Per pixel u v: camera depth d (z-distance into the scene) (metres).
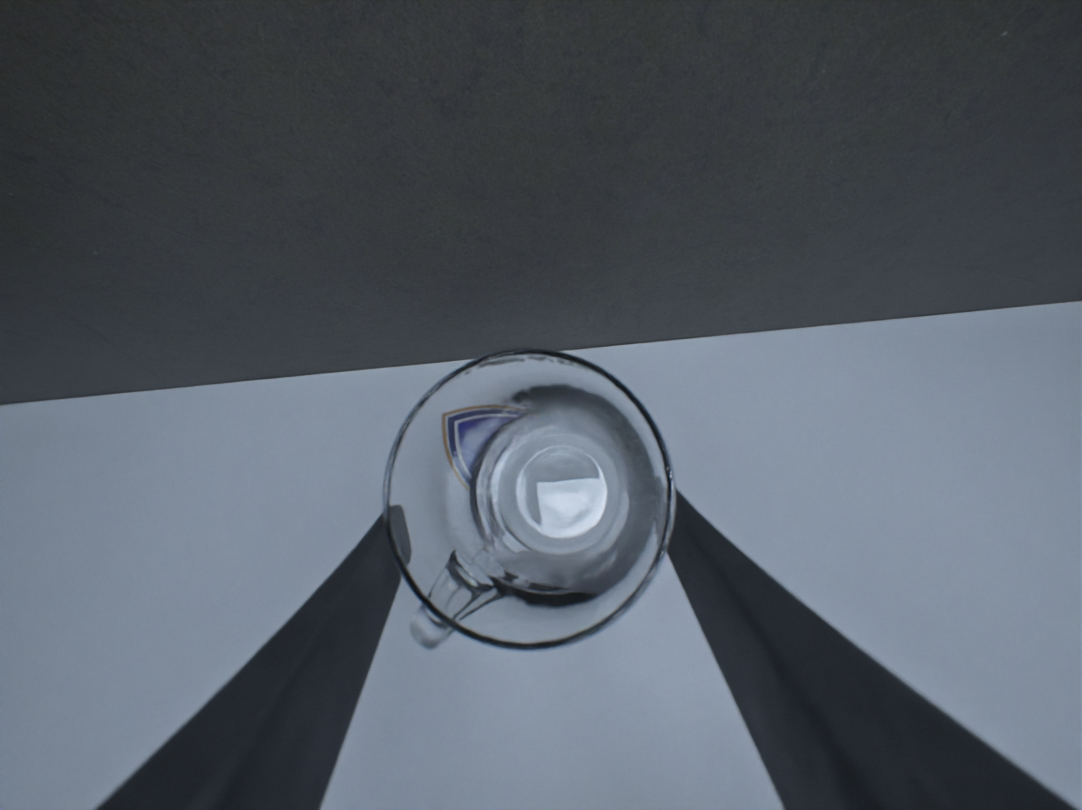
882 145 0.277
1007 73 0.240
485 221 0.310
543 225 0.317
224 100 0.221
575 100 0.235
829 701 0.054
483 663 0.394
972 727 0.359
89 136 0.233
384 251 0.329
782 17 0.207
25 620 0.428
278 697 0.063
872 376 0.468
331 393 0.495
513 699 0.383
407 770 0.370
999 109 0.260
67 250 0.304
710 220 0.326
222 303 0.371
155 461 0.478
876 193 0.314
